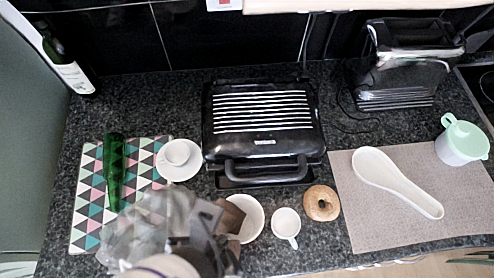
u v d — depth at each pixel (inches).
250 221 25.98
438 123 31.60
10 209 23.32
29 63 26.94
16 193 24.00
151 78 33.33
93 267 23.73
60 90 32.19
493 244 25.64
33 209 25.83
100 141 29.24
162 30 28.33
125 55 30.69
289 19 29.00
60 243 24.51
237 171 27.50
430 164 29.08
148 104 31.62
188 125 30.51
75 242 24.53
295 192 27.39
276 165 26.38
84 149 28.76
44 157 28.21
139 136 29.73
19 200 24.26
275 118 25.89
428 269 56.96
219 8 26.43
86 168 27.82
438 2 12.80
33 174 26.27
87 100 31.67
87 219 25.53
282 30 30.22
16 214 23.86
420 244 25.38
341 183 27.86
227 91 27.38
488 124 31.56
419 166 28.95
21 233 24.26
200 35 29.51
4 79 23.88
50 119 29.81
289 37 31.24
